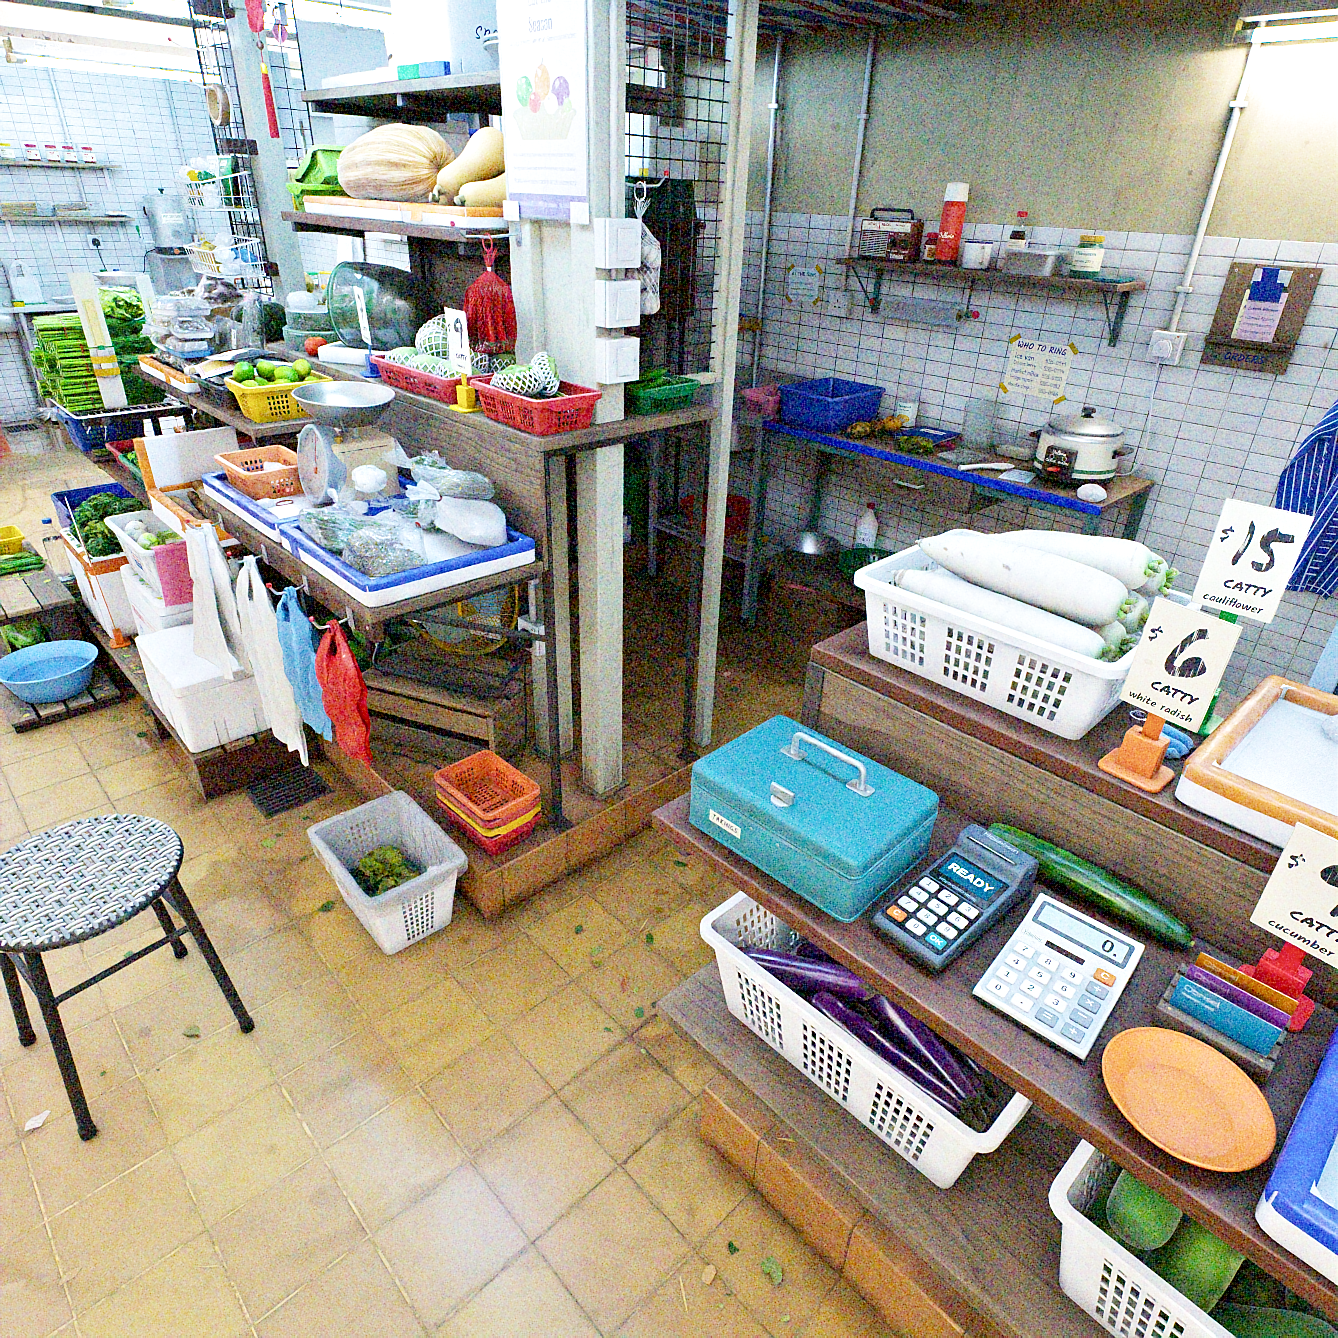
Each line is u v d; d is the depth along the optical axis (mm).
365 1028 1850
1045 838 1053
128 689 3021
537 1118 1685
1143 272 2548
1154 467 2692
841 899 941
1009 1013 844
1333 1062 761
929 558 1284
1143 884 979
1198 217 2409
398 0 2062
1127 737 970
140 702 2950
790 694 3151
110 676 3094
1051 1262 1007
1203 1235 898
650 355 4012
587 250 1706
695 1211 1542
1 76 5438
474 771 2239
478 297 1821
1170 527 2713
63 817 2415
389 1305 1396
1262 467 2485
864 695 1192
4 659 2873
